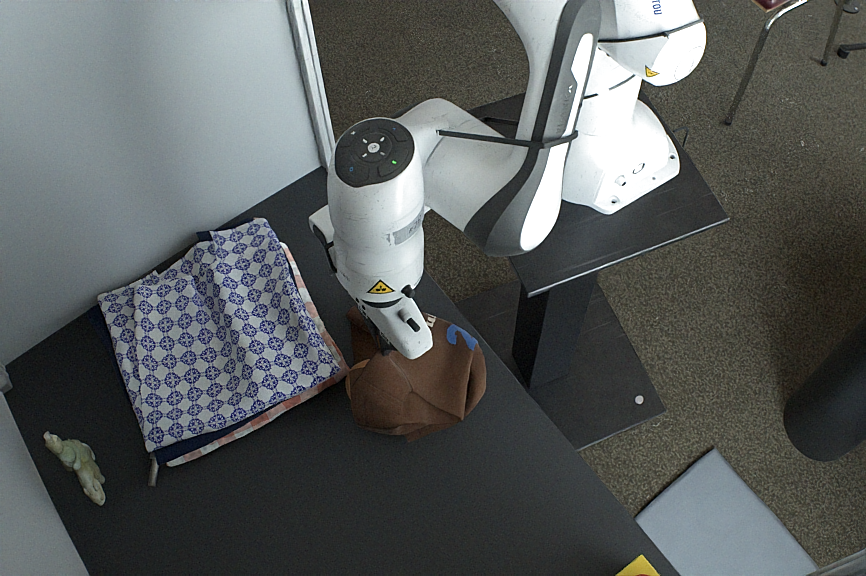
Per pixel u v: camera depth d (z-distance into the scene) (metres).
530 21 0.640
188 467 1.001
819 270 2.035
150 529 0.962
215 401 0.994
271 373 0.999
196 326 1.049
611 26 0.884
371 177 0.675
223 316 1.044
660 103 2.291
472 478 0.997
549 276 1.142
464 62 2.360
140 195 1.009
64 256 0.994
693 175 1.224
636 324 1.965
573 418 1.843
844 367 1.522
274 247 1.088
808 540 1.711
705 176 2.171
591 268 1.148
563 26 0.633
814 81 2.350
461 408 1.018
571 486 0.991
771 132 2.248
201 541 0.957
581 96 0.696
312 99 1.060
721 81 2.337
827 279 2.023
